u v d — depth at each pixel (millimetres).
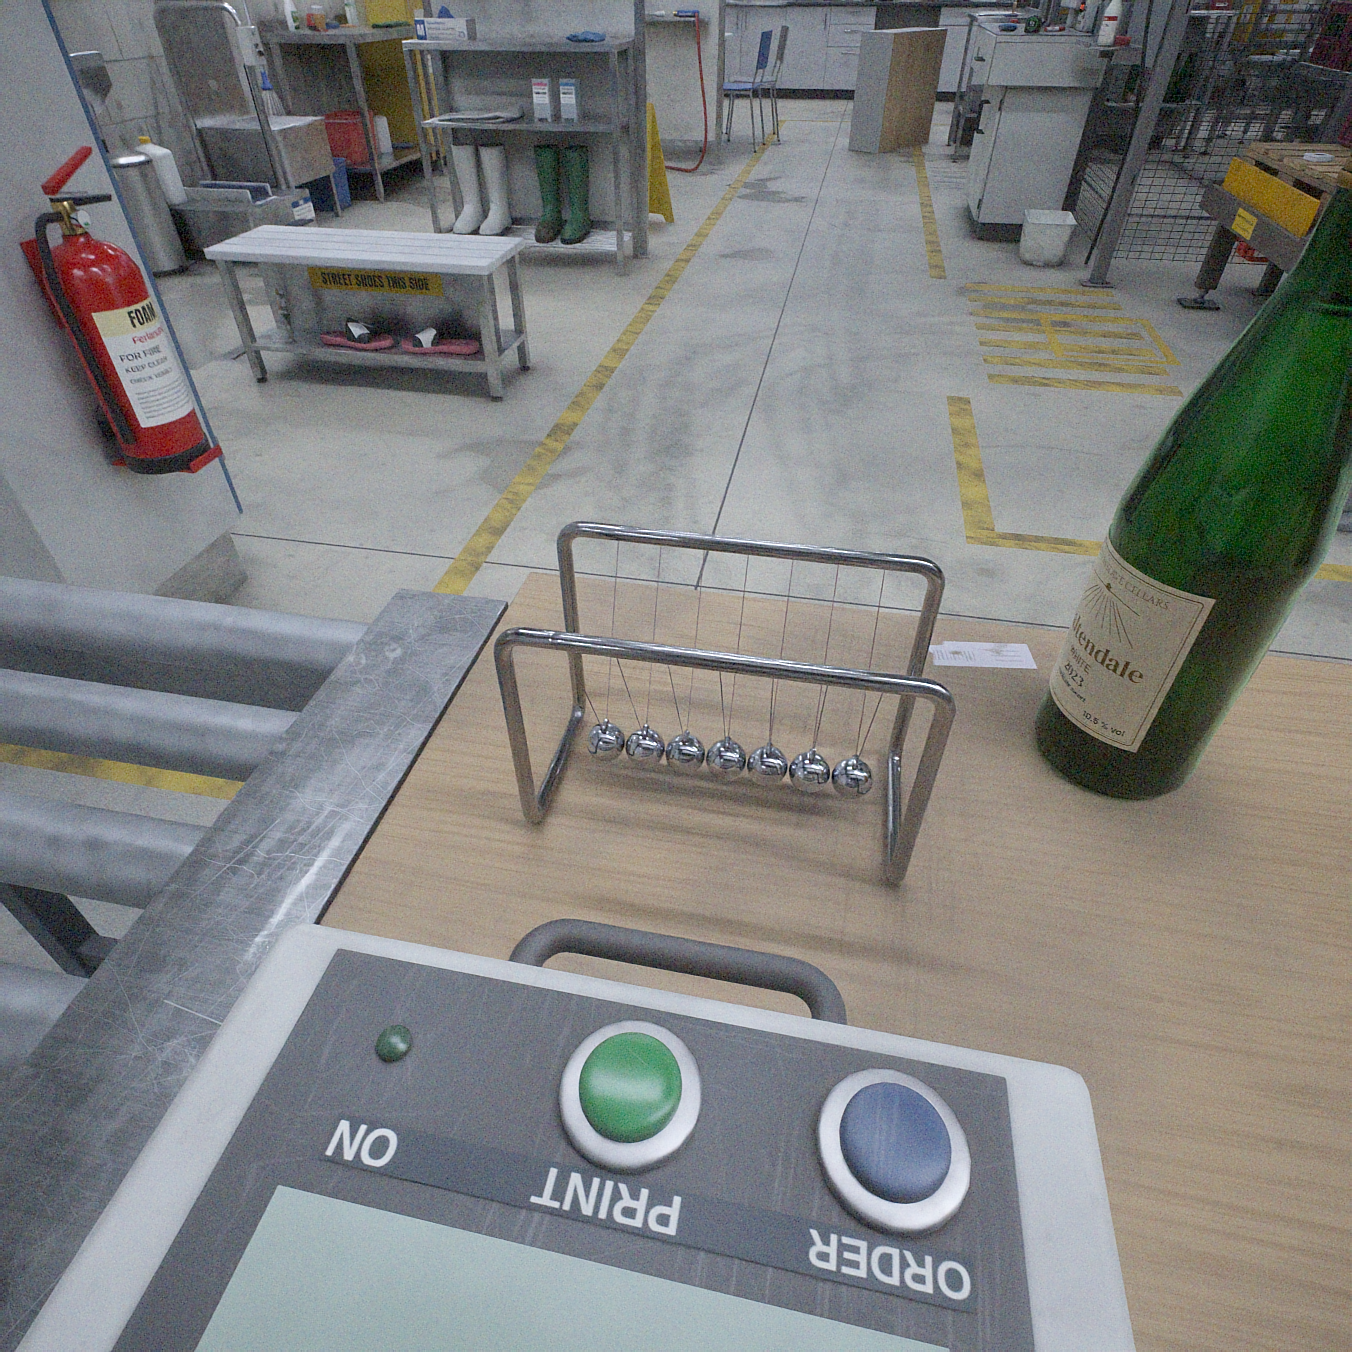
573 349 3293
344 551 2145
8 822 460
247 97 4860
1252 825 442
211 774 525
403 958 203
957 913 401
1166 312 3638
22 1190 311
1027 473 2472
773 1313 148
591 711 511
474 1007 192
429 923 397
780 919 398
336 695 525
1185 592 371
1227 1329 278
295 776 472
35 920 856
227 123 4614
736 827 441
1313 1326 278
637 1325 147
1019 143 4303
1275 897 407
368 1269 153
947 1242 157
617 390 2969
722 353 3256
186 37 4356
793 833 438
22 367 1401
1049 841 434
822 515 2283
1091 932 393
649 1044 178
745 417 2787
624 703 516
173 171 4119
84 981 399
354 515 2288
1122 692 416
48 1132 327
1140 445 2617
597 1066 174
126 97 4067
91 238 1366
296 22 4906
